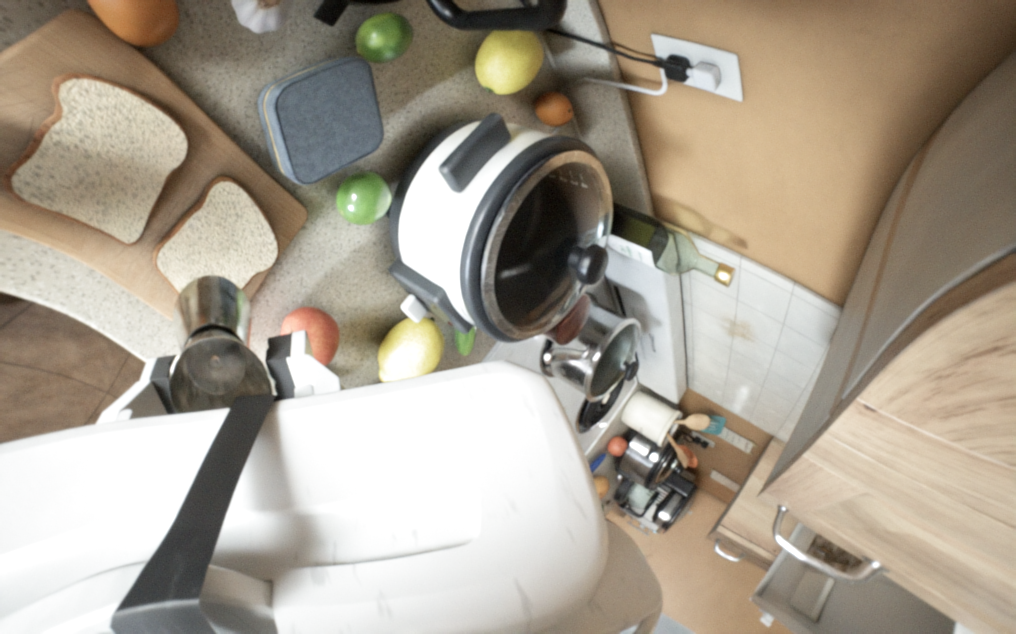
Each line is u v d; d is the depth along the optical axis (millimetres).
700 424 1314
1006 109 192
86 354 989
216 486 79
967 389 135
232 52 325
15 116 234
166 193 327
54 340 920
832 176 437
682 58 463
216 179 354
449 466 100
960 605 343
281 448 102
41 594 68
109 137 259
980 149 182
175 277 354
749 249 692
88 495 81
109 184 271
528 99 622
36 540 74
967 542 231
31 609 54
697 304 948
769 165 518
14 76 229
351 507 91
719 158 584
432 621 67
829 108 369
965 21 269
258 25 281
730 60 422
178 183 333
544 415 112
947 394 143
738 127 509
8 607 67
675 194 726
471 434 108
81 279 299
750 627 2072
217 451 91
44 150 238
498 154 459
